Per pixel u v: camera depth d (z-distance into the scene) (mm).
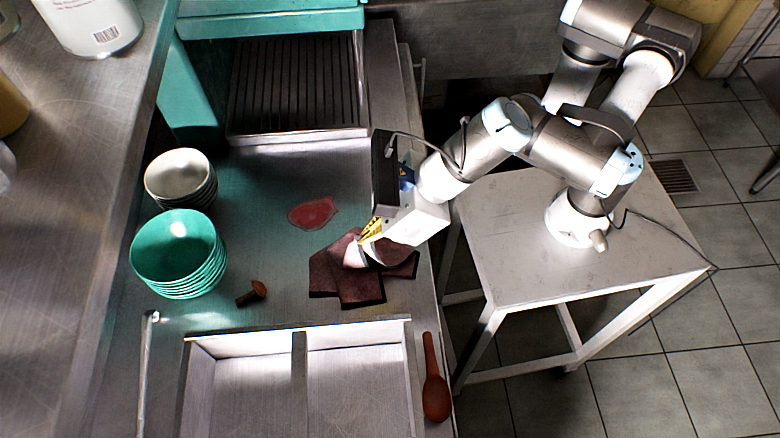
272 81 1077
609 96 590
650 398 1572
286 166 982
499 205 958
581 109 580
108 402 734
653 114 2267
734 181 2053
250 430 707
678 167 2104
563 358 1441
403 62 1234
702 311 1735
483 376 1414
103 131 420
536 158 589
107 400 735
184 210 784
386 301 821
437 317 807
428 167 586
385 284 840
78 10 426
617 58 637
